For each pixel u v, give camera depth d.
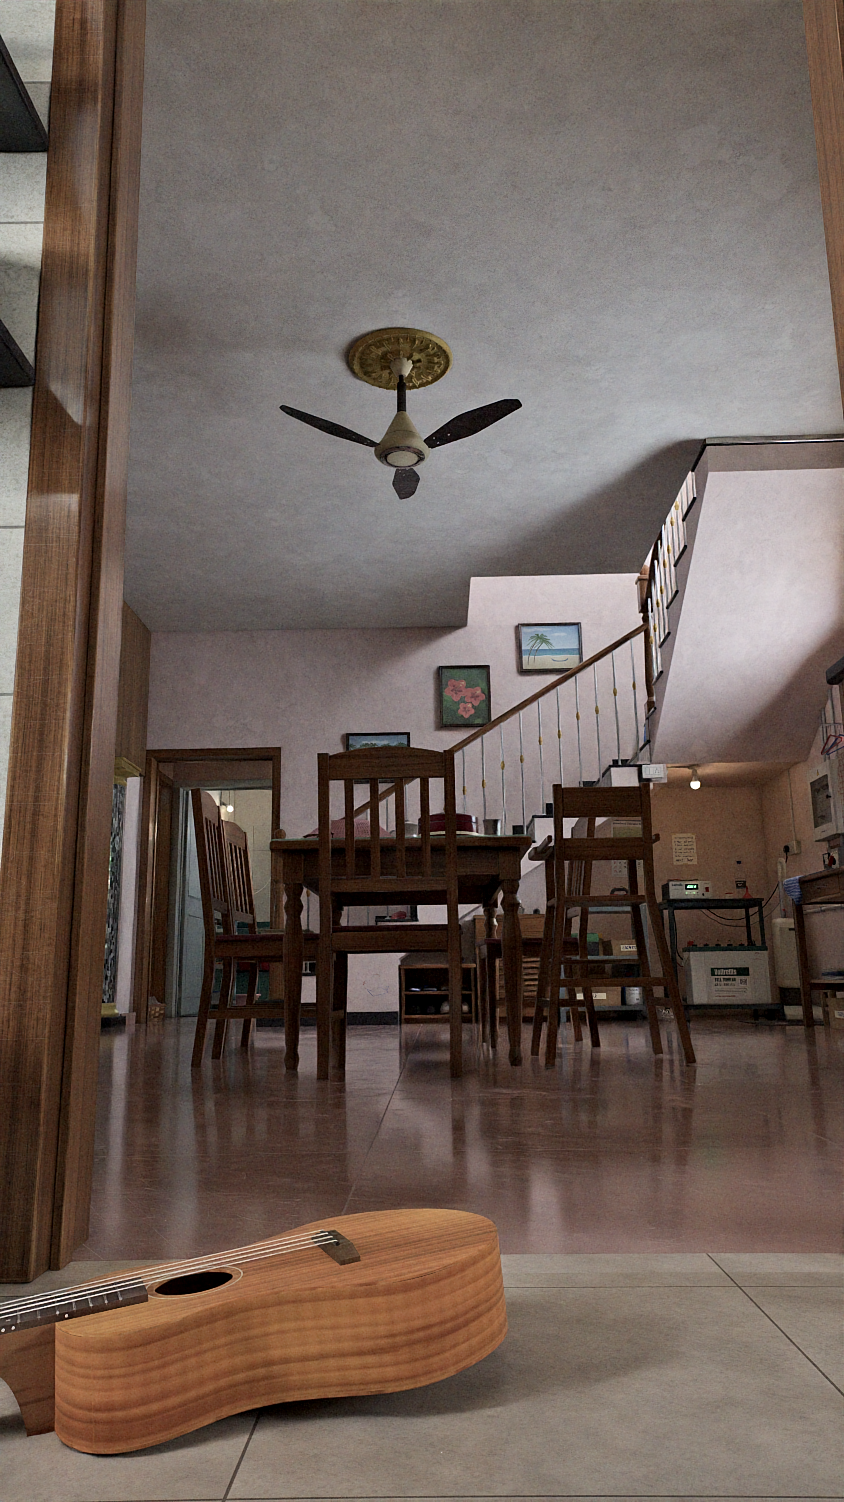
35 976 1.093
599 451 5.696
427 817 3.222
